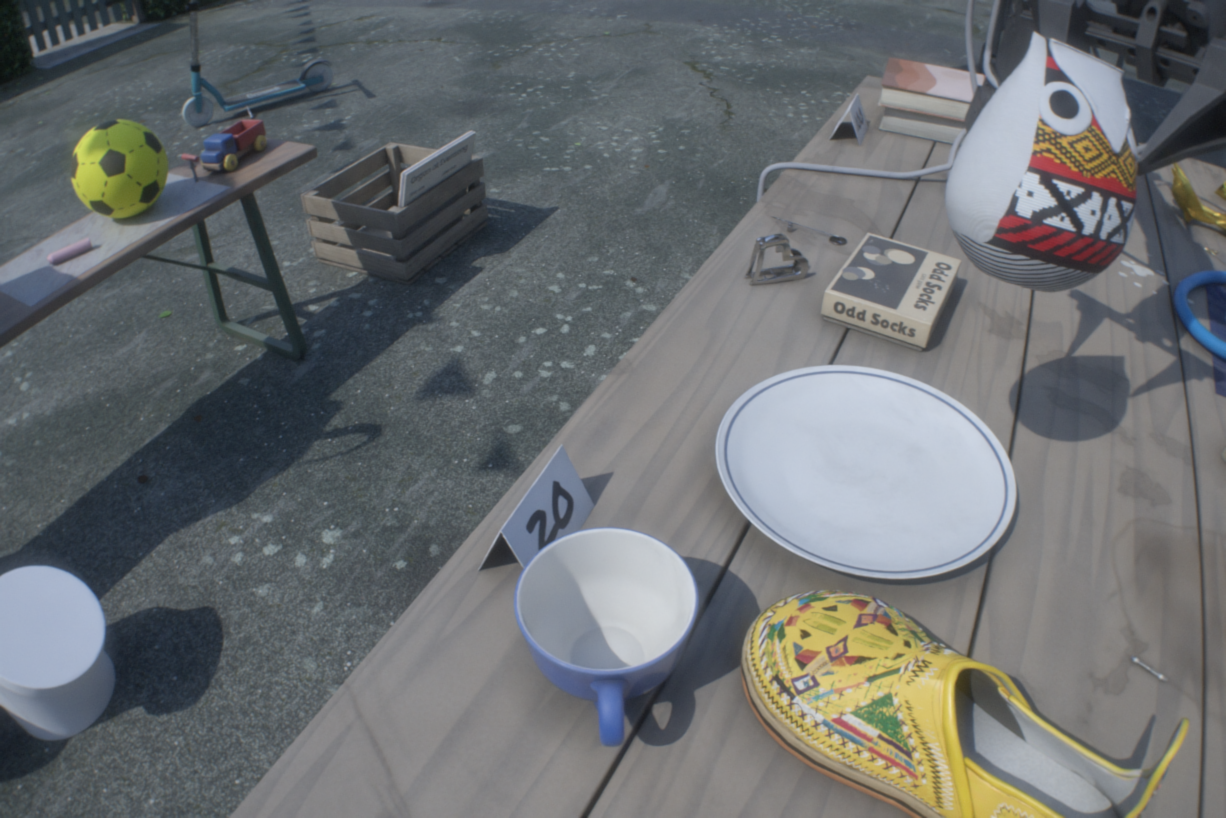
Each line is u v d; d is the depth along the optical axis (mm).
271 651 1242
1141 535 475
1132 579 447
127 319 2026
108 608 1288
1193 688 381
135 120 3389
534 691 404
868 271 674
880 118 1066
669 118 3103
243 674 1204
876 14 4777
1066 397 588
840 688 350
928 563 447
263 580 1357
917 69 1044
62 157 3084
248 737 1116
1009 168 327
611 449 547
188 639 1250
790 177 897
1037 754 342
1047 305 693
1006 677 331
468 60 3801
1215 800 327
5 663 940
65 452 1607
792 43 4075
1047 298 702
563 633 418
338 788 357
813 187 876
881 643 357
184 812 1008
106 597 1307
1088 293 711
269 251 1686
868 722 340
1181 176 821
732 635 431
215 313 1930
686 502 509
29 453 1601
